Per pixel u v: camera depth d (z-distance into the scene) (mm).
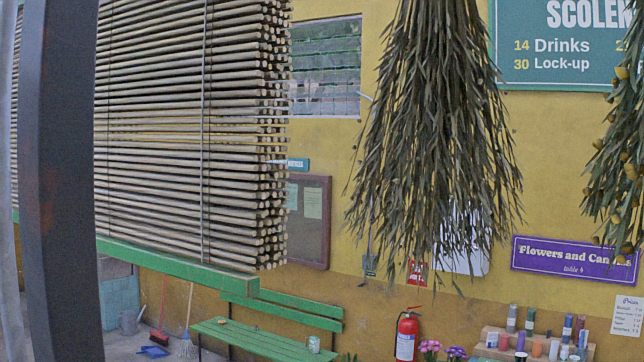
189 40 587
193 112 575
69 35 283
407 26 422
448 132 416
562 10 2891
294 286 4292
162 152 612
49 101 278
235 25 546
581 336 2795
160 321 5063
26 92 284
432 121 415
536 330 3162
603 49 2772
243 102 530
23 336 256
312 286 4184
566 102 2966
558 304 3072
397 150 391
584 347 2798
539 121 3075
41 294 290
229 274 546
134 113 642
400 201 374
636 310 2775
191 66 603
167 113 602
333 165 3983
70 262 298
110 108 674
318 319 4111
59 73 281
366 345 3926
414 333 3538
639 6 306
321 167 4048
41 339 299
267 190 564
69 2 279
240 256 550
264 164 547
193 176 615
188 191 622
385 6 3624
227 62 568
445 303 3529
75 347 302
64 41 281
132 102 647
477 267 3227
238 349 4745
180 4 583
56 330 290
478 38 416
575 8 2842
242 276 537
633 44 307
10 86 242
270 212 559
